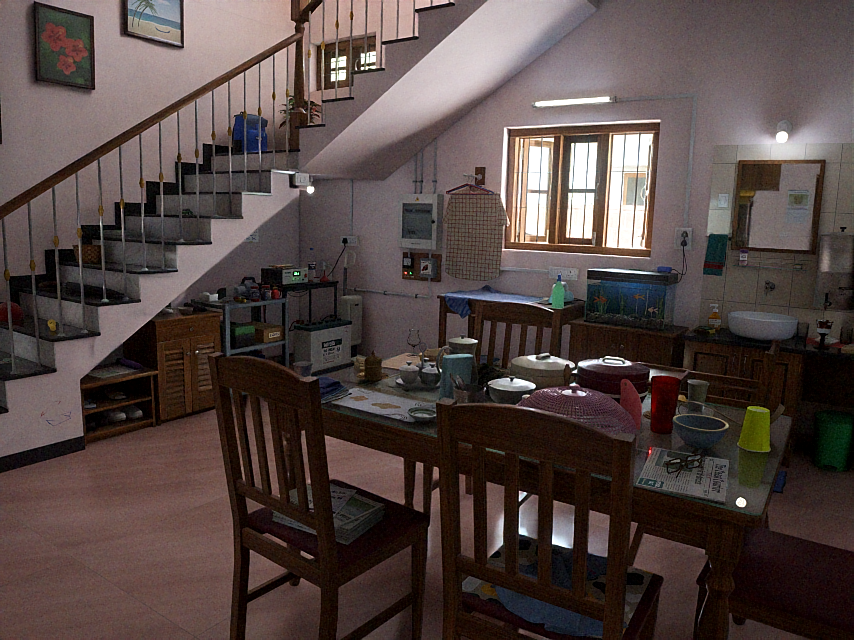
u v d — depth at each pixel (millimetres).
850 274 3528
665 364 4089
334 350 5443
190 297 5360
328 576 1684
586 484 1267
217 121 5375
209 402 4395
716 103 4083
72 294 3959
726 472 1594
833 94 3707
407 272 5611
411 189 5513
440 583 2421
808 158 3819
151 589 2305
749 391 2529
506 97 4913
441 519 1481
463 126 5155
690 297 4322
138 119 4779
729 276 4159
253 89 5648
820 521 2984
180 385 4185
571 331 4427
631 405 1940
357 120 4467
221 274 5601
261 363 1666
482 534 1442
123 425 3914
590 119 4566
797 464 3723
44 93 4187
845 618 1492
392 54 4210
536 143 5116
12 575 2340
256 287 4805
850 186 3711
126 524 2786
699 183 4203
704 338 3816
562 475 1625
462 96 4810
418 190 5474
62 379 3497
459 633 1541
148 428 4048
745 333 3730
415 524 1956
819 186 3790
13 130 4056
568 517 2999
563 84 4646
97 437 3785
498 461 1728
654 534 2458
